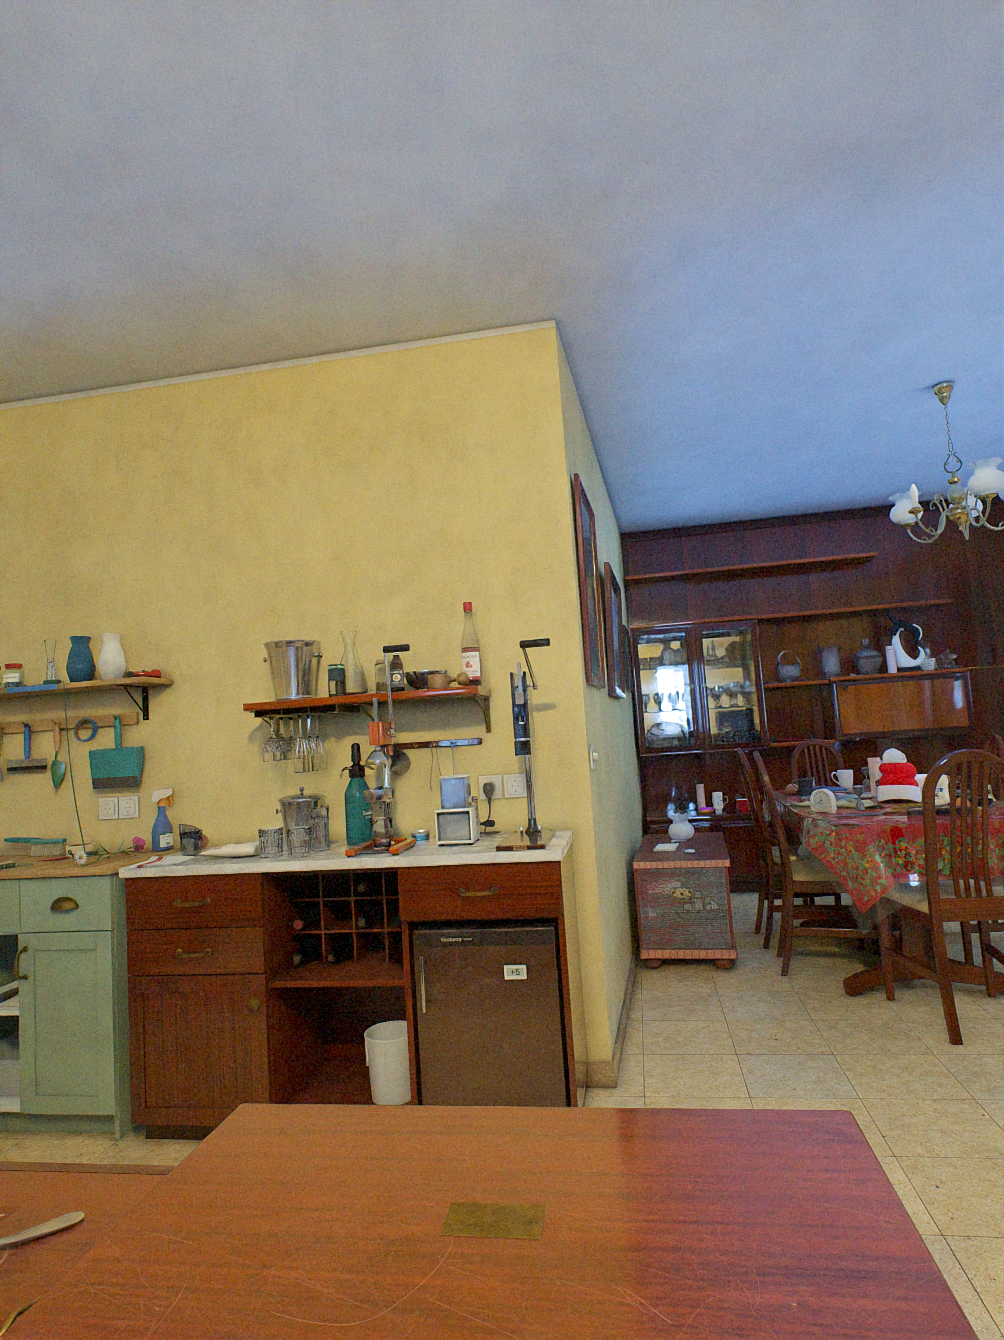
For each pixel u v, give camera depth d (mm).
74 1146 2466
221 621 3006
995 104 1981
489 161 2061
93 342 2822
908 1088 2482
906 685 5393
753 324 3010
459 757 2809
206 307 2648
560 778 2742
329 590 2942
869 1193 468
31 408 3224
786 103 1932
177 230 2250
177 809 2976
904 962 3097
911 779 3639
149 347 2882
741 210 2328
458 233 2347
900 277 2749
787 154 2108
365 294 2634
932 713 5352
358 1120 601
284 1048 2480
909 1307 377
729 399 3702
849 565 5838
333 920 2662
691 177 2173
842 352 3295
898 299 2896
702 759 5906
